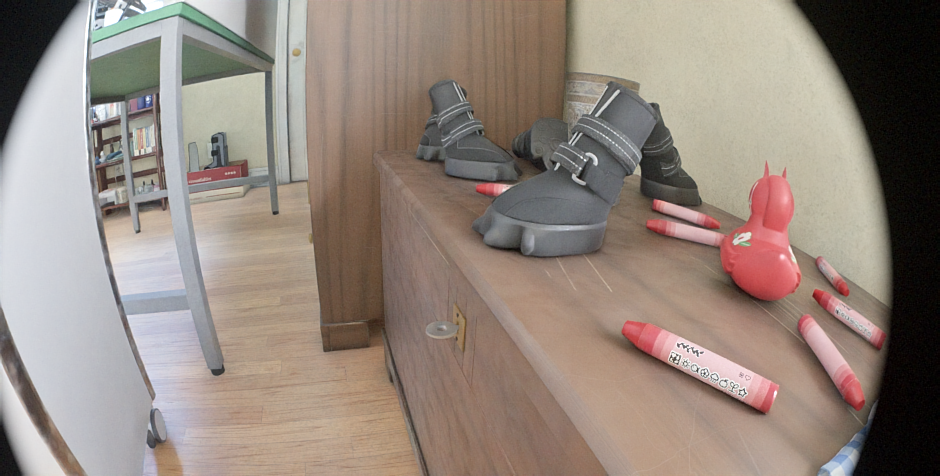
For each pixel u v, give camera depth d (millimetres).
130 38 510
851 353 157
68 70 321
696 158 560
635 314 212
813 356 161
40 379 260
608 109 260
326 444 719
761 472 102
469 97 821
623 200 462
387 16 703
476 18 744
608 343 186
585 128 270
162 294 772
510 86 829
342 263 913
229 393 823
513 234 284
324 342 979
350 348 1005
